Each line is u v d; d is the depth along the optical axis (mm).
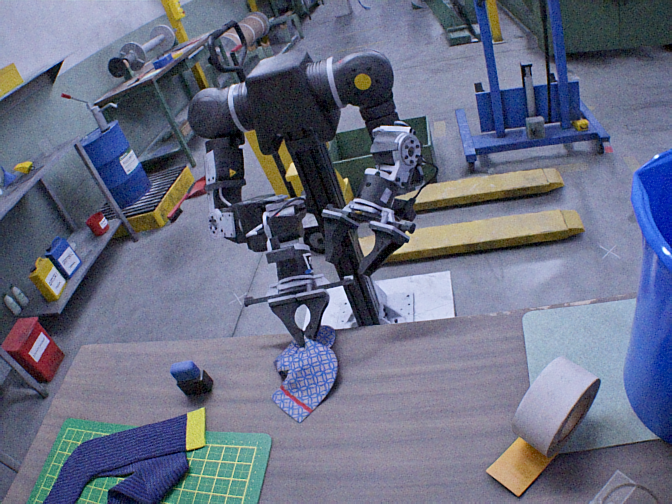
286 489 535
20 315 2500
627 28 3056
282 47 6765
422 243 2083
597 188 2116
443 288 1304
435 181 2504
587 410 461
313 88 775
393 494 492
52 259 2516
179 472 575
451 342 636
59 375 2275
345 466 539
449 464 500
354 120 3595
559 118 2347
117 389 761
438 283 1325
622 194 2022
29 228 2795
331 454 558
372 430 568
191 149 4288
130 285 2744
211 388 698
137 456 616
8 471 723
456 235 2053
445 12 4468
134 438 648
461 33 4457
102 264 3088
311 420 607
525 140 2354
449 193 2314
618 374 501
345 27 6643
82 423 713
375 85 748
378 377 630
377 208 659
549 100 2167
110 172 3124
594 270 1742
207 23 5598
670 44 3091
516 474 456
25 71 2761
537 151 2524
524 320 619
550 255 1890
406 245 2106
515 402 532
